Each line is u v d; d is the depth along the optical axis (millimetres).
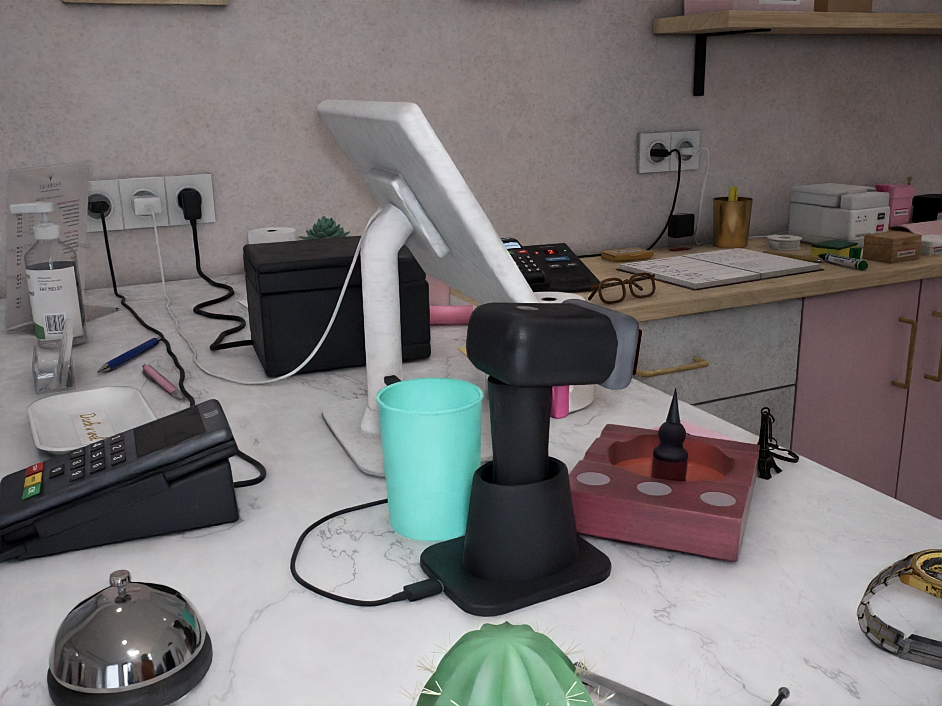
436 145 652
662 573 600
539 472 584
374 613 562
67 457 690
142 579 607
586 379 562
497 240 689
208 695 489
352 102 772
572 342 547
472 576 586
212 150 1540
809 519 669
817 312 1670
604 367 563
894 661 505
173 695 480
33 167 1432
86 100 1441
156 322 1272
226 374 1035
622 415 883
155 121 1491
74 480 646
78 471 654
